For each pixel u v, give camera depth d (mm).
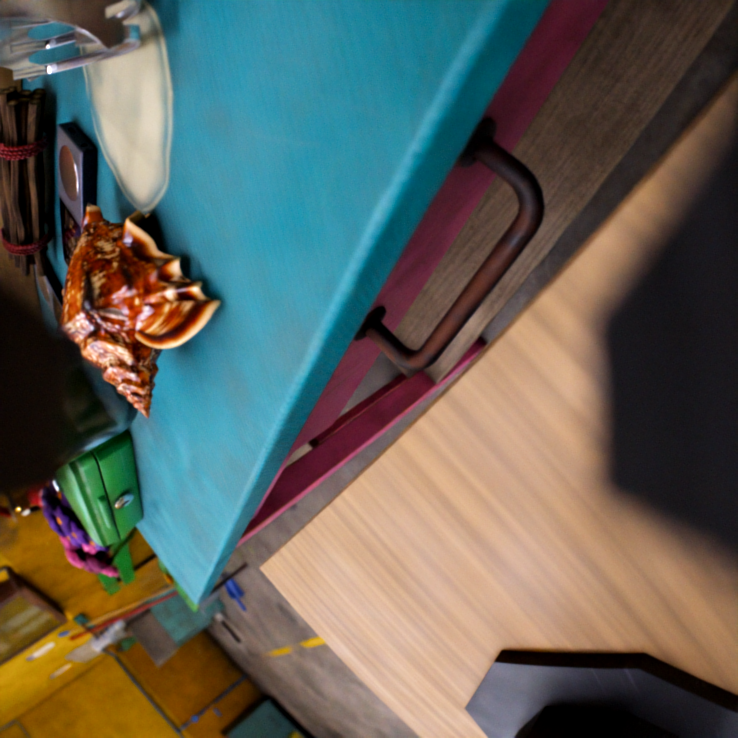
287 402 183
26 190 264
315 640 2663
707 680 138
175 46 138
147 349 197
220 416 229
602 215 737
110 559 752
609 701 170
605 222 113
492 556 196
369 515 246
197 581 461
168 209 184
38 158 248
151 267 183
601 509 149
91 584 2176
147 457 366
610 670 162
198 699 4779
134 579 2569
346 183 119
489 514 187
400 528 233
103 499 380
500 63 92
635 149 646
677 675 144
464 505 195
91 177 219
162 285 184
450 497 198
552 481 159
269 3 106
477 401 168
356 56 99
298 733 4651
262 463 224
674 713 145
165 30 138
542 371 145
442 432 186
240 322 181
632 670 154
